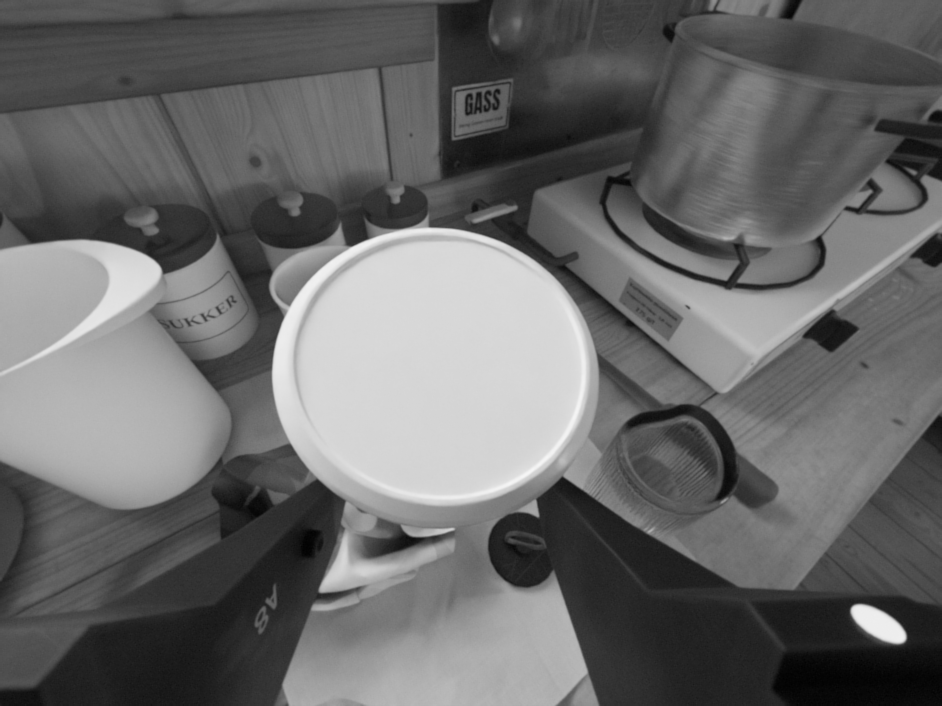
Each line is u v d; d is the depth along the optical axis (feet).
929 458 4.511
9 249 0.758
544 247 1.694
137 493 0.893
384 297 0.354
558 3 1.551
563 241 1.576
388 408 0.310
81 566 0.901
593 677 0.281
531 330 0.363
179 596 0.205
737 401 1.306
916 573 3.716
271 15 1.093
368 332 0.336
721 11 1.921
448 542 0.832
